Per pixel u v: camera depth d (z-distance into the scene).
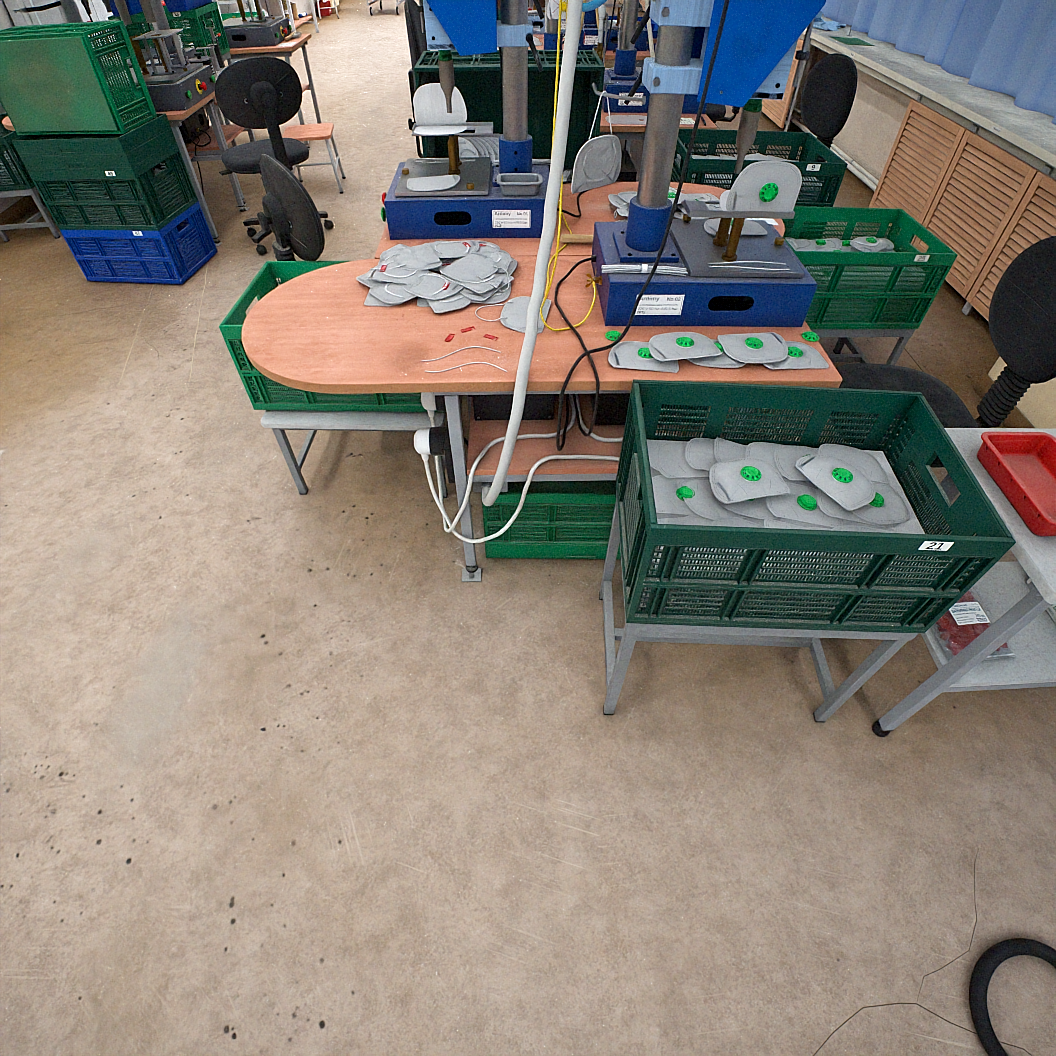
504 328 1.345
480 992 1.116
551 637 1.648
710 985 1.121
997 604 1.364
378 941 1.171
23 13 2.492
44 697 1.512
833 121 2.617
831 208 2.121
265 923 1.188
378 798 1.361
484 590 1.752
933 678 1.244
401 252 1.525
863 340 2.682
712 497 1.123
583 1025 1.081
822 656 1.495
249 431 2.235
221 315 2.817
